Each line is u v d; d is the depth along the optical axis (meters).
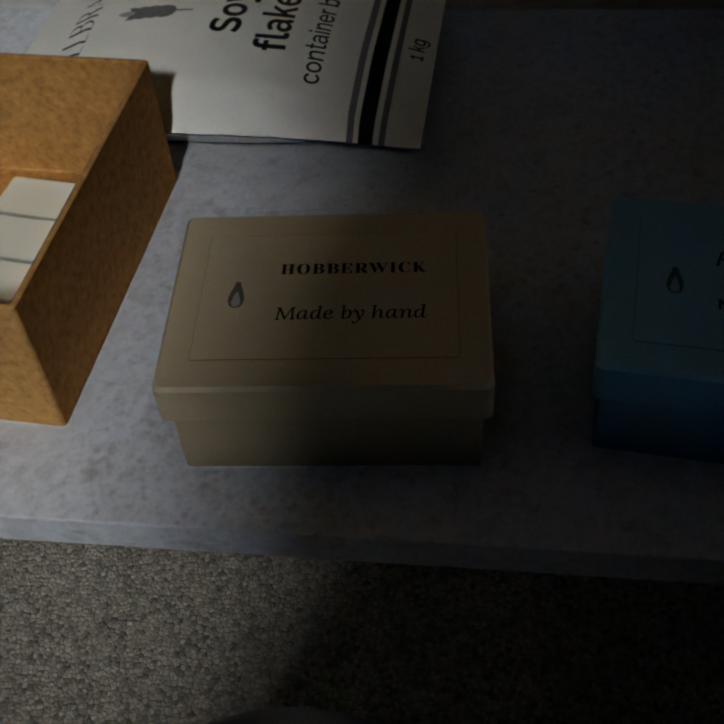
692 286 0.418
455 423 0.414
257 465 0.441
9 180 0.576
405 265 0.437
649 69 0.611
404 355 0.404
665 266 0.427
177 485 0.438
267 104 0.550
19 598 0.616
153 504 0.433
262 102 0.550
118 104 0.536
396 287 0.428
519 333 0.482
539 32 0.644
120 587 0.617
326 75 0.559
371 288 0.429
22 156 0.575
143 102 0.514
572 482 0.427
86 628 0.601
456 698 0.560
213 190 0.564
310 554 0.429
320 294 0.429
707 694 0.552
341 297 0.427
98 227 0.476
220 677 0.576
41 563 0.631
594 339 0.477
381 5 0.609
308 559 0.621
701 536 0.407
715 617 0.581
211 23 0.584
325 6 0.597
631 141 0.569
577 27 0.645
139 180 0.519
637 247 0.435
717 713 0.545
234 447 0.432
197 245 0.453
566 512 0.418
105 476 0.444
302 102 0.548
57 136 0.560
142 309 0.508
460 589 0.602
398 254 0.441
